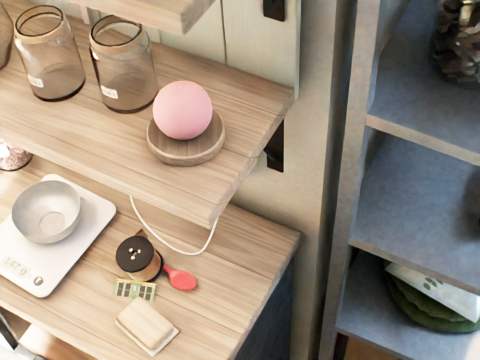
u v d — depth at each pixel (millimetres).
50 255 1208
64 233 1188
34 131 922
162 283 1186
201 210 831
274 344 1449
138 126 917
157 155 877
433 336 1515
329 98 988
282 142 1042
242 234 1238
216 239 1234
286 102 934
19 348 1555
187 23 603
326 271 1480
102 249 1233
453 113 1000
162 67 983
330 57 928
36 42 870
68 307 1165
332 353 1695
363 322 1546
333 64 943
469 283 1188
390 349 1504
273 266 1196
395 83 1041
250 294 1165
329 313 1510
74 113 938
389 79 1047
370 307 1568
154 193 850
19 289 1190
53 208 1261
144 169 873
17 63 1007
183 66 983
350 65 1030
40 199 1262
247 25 905
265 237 1232
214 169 868
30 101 957
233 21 912
